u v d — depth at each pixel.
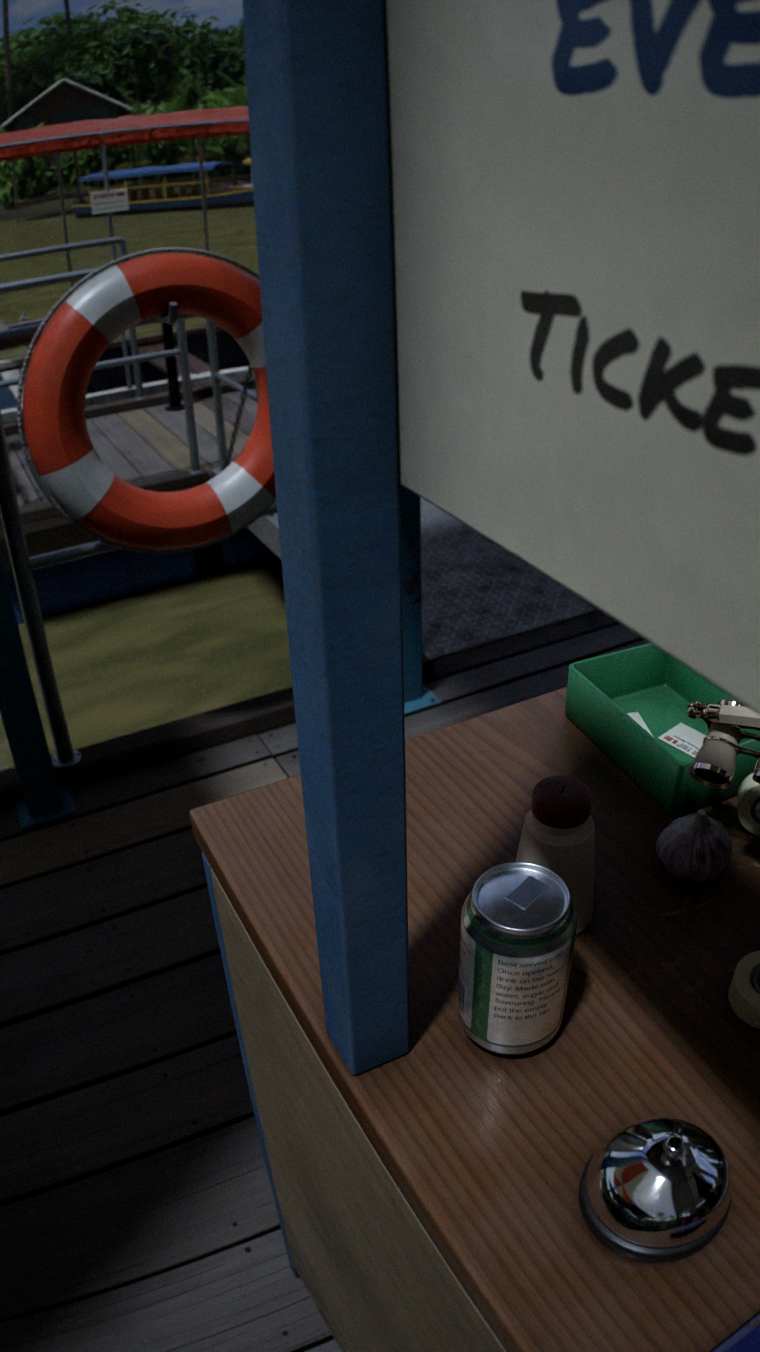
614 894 0.676
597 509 0.271
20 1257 1.193
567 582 0.295
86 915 1.822
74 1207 1.275
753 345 0.201
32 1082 1.476
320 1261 0.902
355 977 0.505
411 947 0.642
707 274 0.206
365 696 0.419
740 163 0.185
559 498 0.286
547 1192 0.477
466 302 0.301
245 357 6.893
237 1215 1.274
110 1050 1.540
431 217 0.303
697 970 0.609
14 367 6.193
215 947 1.748
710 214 0.198
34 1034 1.565
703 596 0.240
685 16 0.180
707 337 0.213
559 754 0.826
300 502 0.372
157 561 4.186
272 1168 0.992
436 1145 0.508
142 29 39.218
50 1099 1.461
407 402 0.356
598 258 0.238
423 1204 0.476
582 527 0.280
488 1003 0.530
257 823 0.760
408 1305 0.588
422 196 0.304
